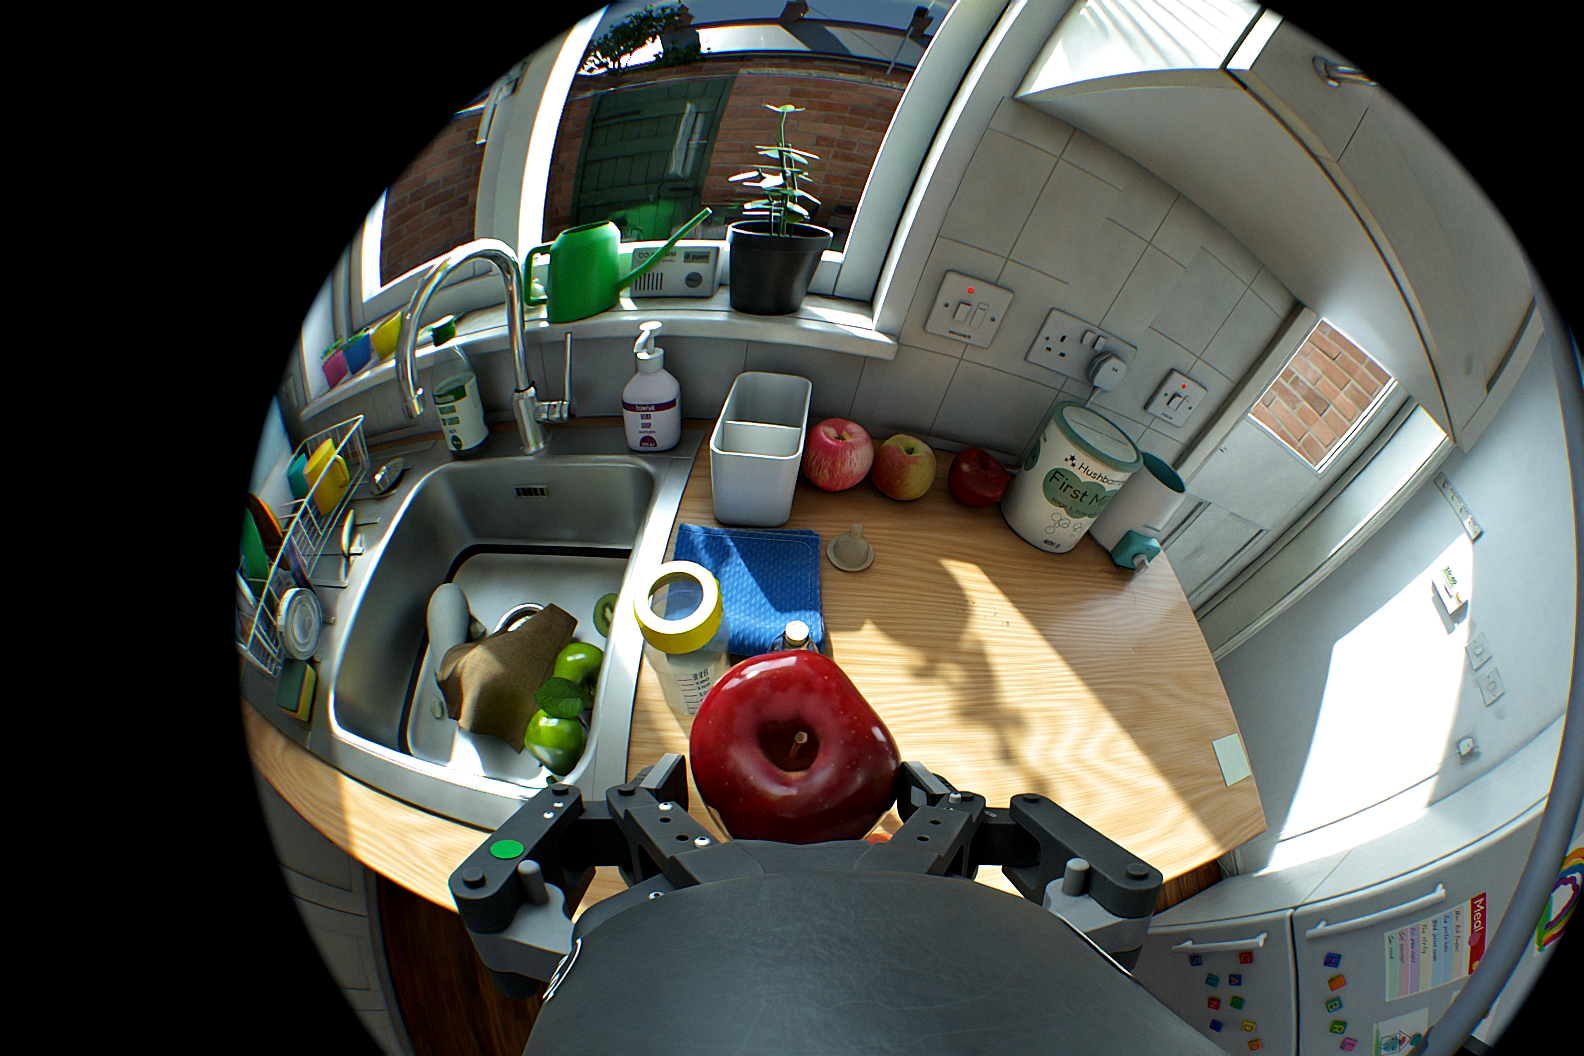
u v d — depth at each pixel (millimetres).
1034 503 542
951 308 438
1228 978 712
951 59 196
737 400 452
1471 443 190
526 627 384
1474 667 580
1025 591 532
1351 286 181
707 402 495
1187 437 647
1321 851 1026
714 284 396
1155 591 637
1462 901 235
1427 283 82
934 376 528
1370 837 801
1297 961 561
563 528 476
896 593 465
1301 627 1267
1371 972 367
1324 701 1147
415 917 375
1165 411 589
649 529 396
